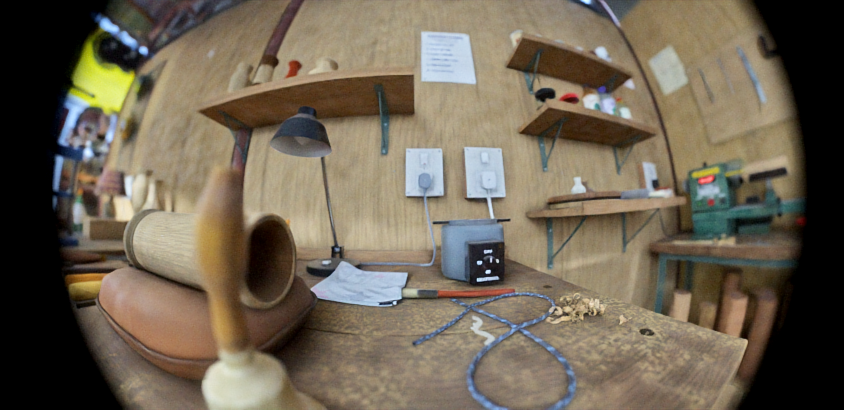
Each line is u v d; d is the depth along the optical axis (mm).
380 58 682
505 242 619
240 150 568
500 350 155
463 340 180
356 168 618
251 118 540
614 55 828
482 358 147
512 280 372
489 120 673
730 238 261
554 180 661
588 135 633
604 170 689
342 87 476
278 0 721
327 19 704
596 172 684
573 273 620
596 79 680
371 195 610
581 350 126
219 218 55
